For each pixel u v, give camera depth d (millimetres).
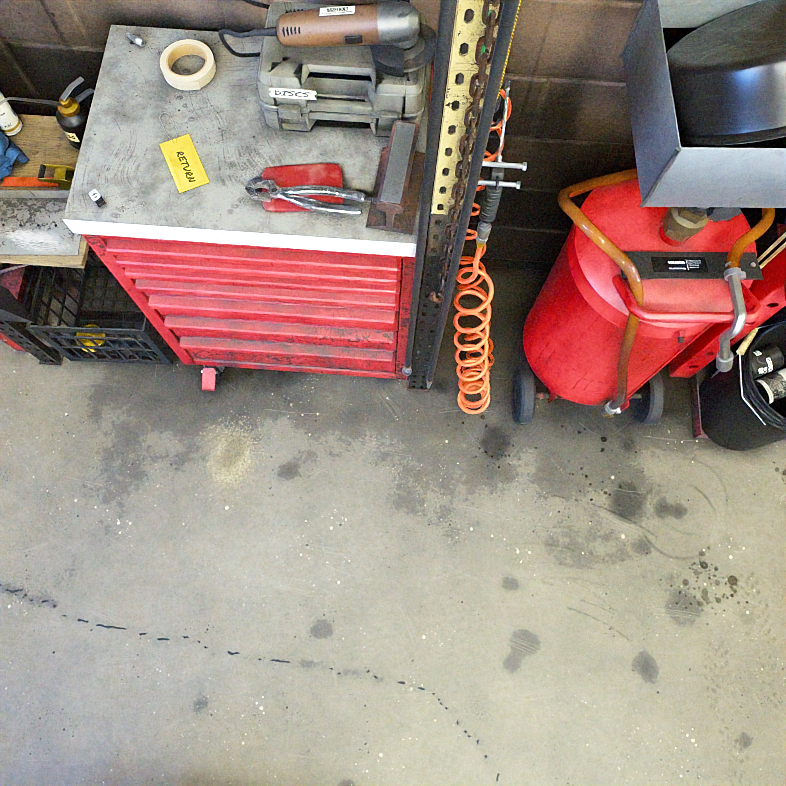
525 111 1606
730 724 1909
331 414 2168
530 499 2094
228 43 1406
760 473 2130
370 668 1940
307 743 1879
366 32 1145
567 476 2118
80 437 2133
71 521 2053
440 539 2053
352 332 1722
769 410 1809
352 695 1918
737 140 958
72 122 1557
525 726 1900
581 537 2061
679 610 2001
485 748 1882
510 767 1868
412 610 1990
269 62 1207
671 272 1425
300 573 2017
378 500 2086
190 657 1942
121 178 1303
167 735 1880
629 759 1879
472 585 2014
